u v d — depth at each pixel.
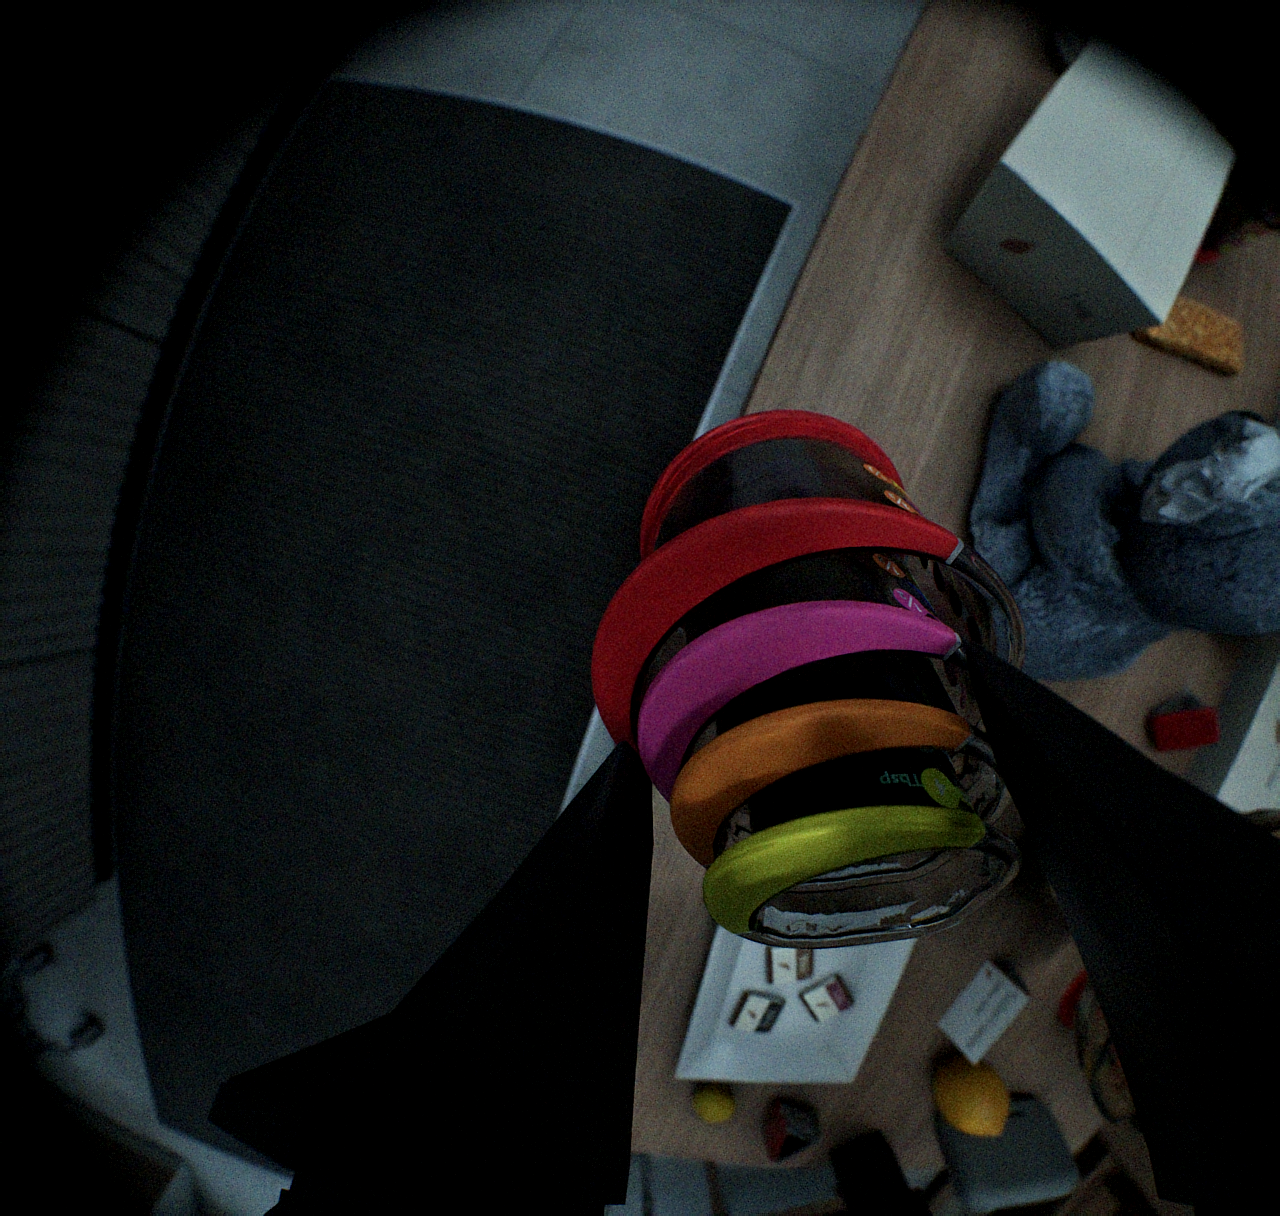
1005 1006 0.367
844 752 0.078
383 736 1.050
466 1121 0.055
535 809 1.135
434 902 1.154
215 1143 1.257
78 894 0.857
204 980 1.117
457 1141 0.053
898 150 0.244
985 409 0.291
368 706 1.031
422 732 1.061
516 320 0.897
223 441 0.854
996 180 0.192
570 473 0.985
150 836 1.011
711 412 0.992
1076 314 0.245
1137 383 0.298
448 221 0.822
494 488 0.971
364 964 1.167
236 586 0.929
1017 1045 0.428
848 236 0.256
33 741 0.691
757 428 0.134
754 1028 0.362
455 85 0.732
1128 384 0.298
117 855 1.005
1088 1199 1.165
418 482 0.945
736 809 0.088
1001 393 0.290
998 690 0.068
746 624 0.078
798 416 0.134
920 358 0.279
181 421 0.823
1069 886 0.061
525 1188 0.059
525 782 1.117
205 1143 1.253
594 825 0.087
